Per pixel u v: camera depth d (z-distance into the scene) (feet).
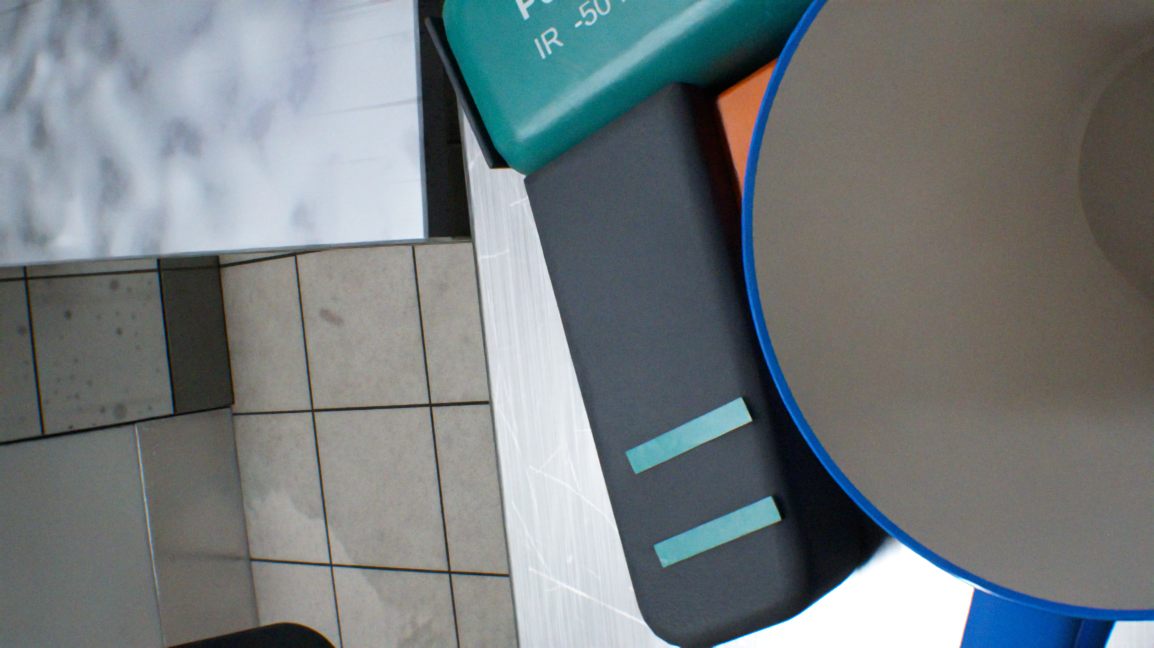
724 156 0.858
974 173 0.698
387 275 5.072
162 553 5.299
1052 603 0.495
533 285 1.070
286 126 1.750
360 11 1.656
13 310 4.802
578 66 0.862
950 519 0.543
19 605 4.737
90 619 4.991
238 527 5.645
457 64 0.947
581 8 0.855
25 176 2.140
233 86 1.809
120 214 1.984
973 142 0.688
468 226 1.684
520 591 1.101
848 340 0.587
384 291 5.087
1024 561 0.522
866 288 0.609
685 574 0.868
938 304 0.653
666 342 0.859
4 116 2.170
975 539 0.534
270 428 5.538
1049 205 0.771
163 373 5.365
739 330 0.833
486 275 1.098
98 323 5.119
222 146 1.830
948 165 0.673
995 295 0.696
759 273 0.553
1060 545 0.531
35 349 4.872
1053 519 0.551
